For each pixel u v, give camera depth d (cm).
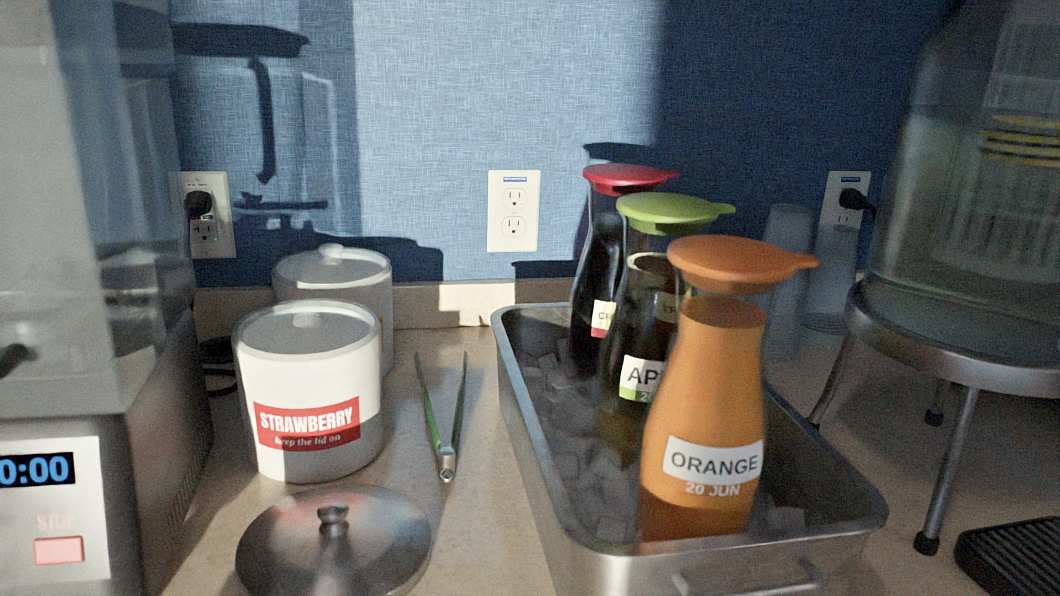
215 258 92.3
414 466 69.2
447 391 83.1
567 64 91.1
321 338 73.1
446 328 99.4
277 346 71.2
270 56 84.5
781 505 61.1
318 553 54.0
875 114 101.3
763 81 96.5
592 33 90.2
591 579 46.2
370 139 90.2
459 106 90.7
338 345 73.2
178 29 81.6
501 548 59.0
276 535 55.9
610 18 89.9
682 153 98.4
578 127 94.4
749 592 43.7
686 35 92.4
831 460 54.5
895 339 59.4
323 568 52.8
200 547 57.6
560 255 100.9
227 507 62.4
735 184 101.5
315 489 62.7
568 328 82.0
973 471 71.5
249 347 61.8
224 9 81.7
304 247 93.9
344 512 55.5
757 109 97.9
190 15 81.3
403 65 87.6
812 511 56.7
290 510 58.8
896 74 99.6
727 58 94.5
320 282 88.0
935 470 71.5
